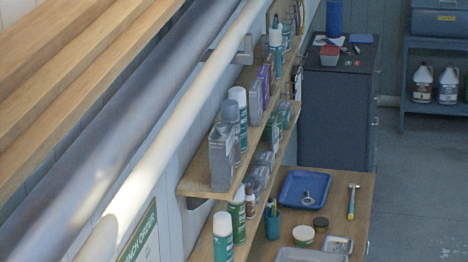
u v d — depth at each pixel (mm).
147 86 1800
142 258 2248
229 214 2576
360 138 5050
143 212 2254
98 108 1885
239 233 2778
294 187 3823
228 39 2203
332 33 5391
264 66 3033
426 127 6447
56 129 1147
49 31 1340
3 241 1257
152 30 1530
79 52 1340
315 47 5282
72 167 1465
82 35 1413
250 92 2851
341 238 3411
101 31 1428
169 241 2519
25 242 1269
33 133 1130
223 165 2460
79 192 1427
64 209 1375
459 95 6461
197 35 2123
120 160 1589
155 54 1952
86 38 1399
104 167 1524
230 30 2266
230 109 2551
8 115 1129
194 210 2790
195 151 2753
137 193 1509
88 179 1466
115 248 1394
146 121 1730
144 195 1529
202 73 1995
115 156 1571
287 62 3432
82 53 1335
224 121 2571
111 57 1380
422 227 5189
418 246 5005
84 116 1808
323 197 3682
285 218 3596
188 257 2752
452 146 6149
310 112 5063
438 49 6534
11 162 1056
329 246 3378
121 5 1558
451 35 5999
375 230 5177
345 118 5022
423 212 5346
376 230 5177
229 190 2503
